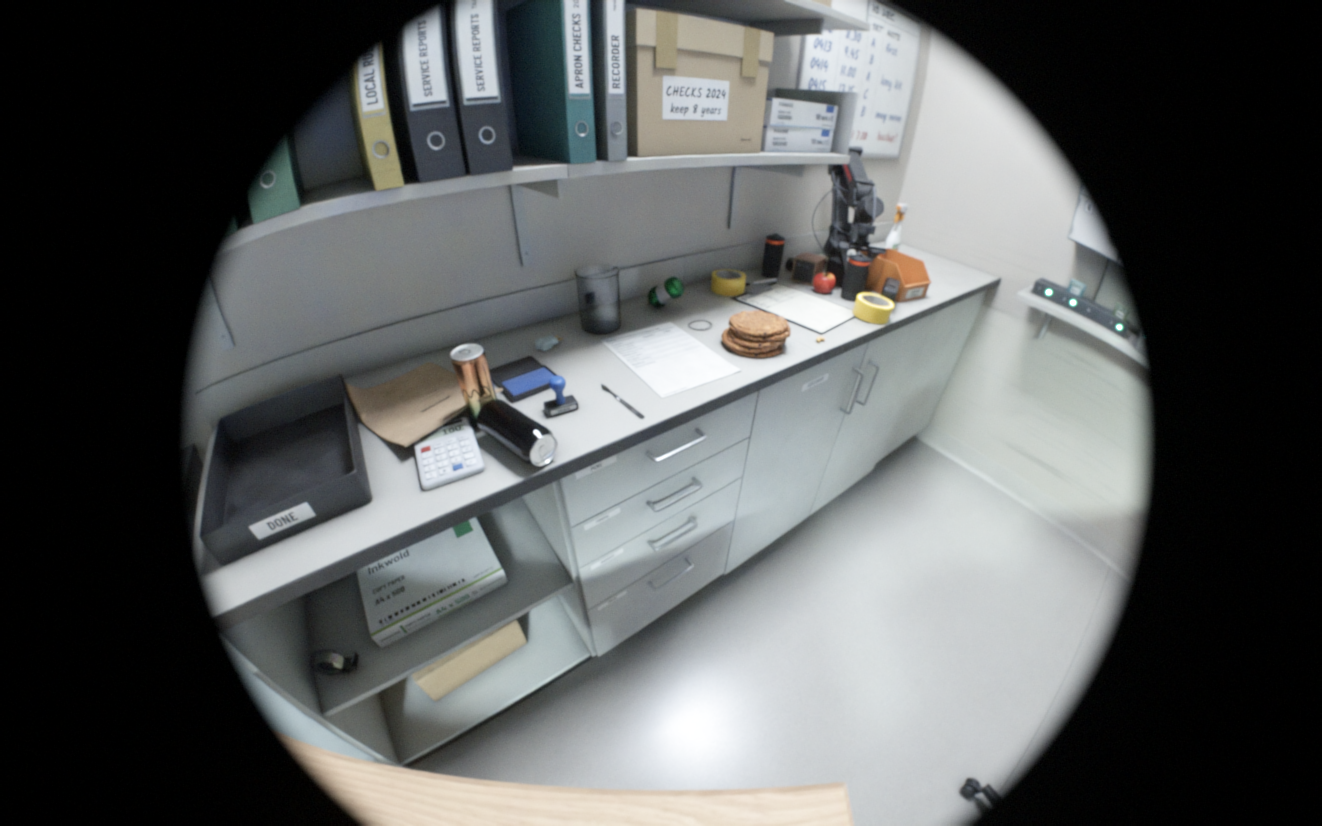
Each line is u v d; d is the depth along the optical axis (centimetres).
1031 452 176.7
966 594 149.9
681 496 94.7
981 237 163.0
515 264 102.4
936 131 159.2
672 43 68.8
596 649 117.9
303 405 77.7
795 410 112.6
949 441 209.1
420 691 110.7
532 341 104.1
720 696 124.1
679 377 92.0
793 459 128.5
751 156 90.8
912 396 174.3
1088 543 164.3
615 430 77.6
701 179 120.3
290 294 76.1
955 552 164.9
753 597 150.2
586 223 107.6
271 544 55.3
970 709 117.9
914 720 116.9
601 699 122.8
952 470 202.9
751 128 89.2
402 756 97.1
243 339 73.9
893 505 184.8
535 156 80.7
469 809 43.4
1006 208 150.3
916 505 184.9
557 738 113.8
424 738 101.2
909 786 102.8
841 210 141.8
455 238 90.9
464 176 61.5
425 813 42.3
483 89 55.5
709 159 85.3
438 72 51.0
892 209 185.9
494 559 96.1
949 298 137.2
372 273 84.2
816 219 158.9
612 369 94.4
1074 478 163.5
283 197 47.6
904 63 138.5
